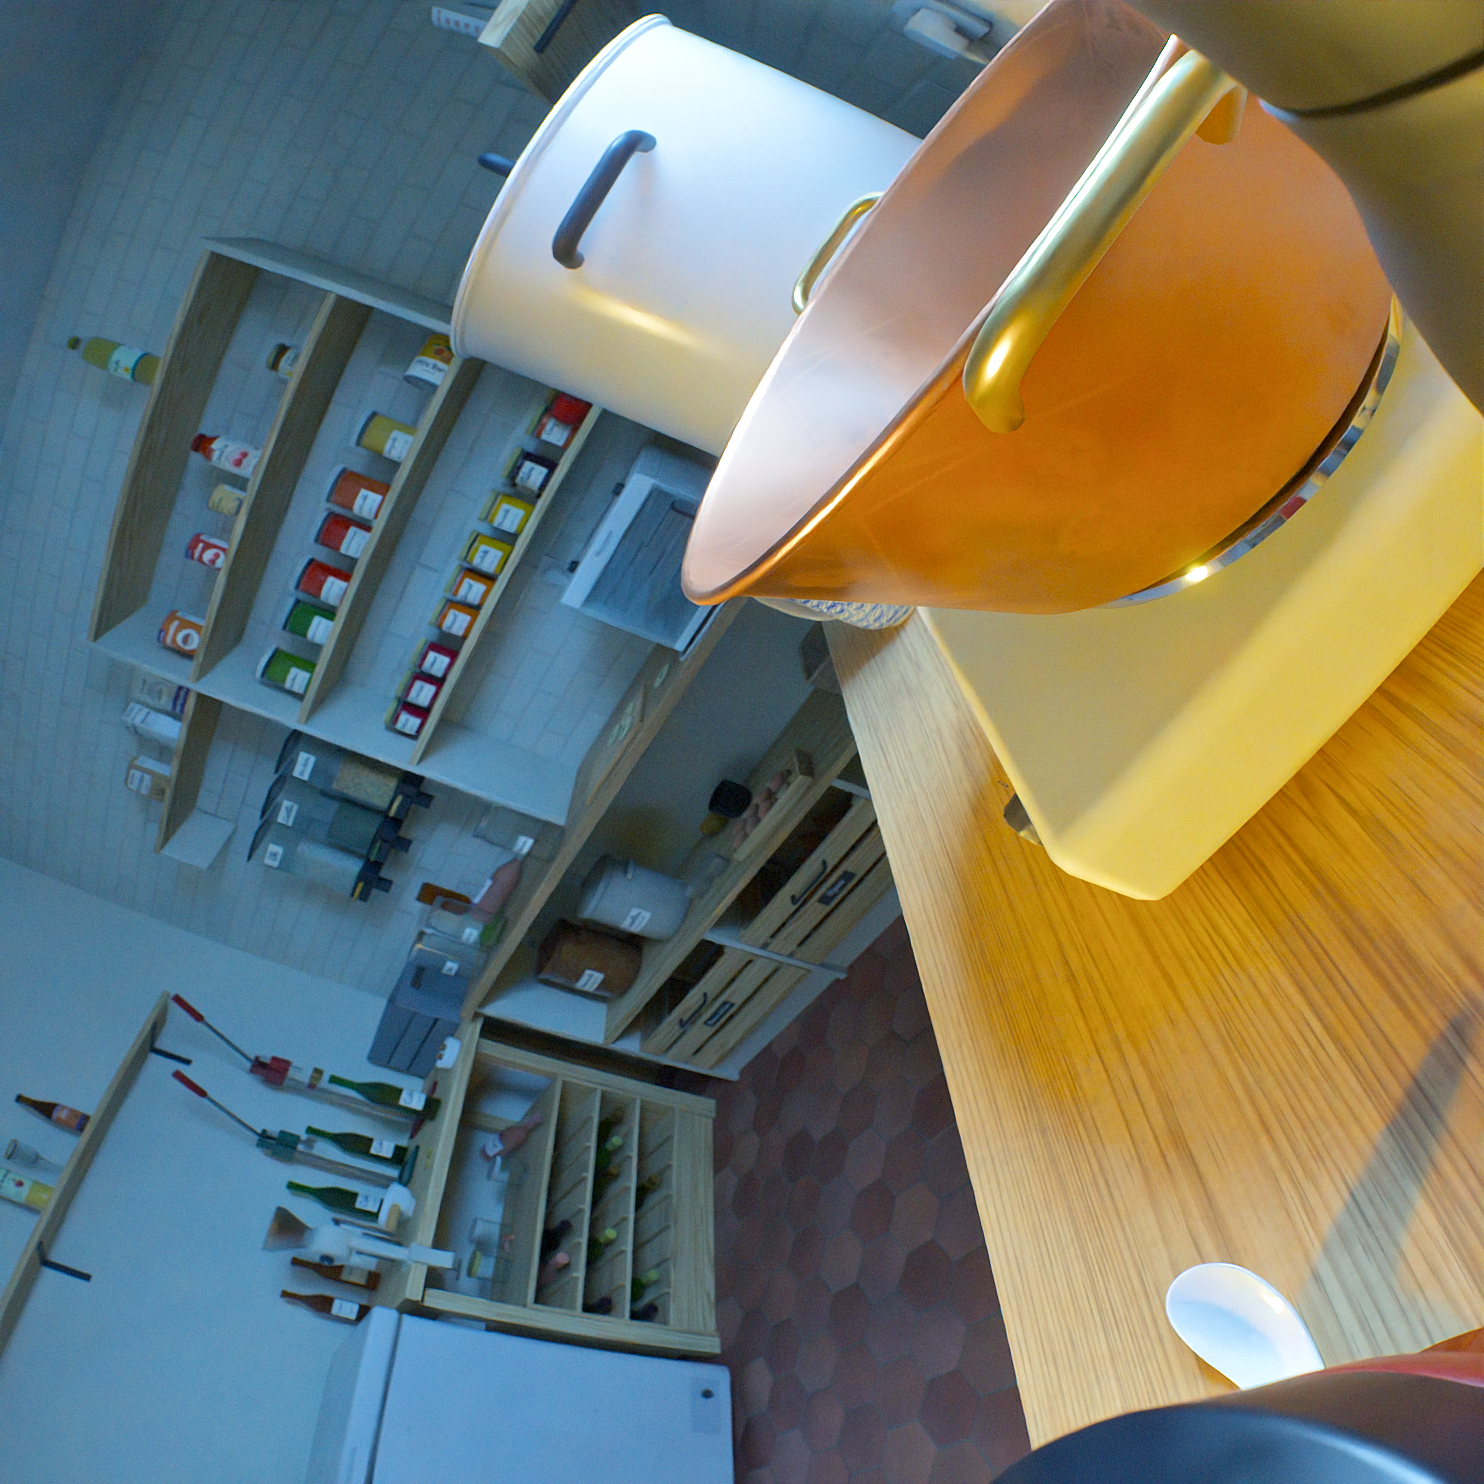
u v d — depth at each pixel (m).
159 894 2.733
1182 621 0.297
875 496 0.223
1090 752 0.313
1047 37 0.312
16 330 1.659
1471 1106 0.189
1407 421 0.231
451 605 2.024
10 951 2.383
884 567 0.264
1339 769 0.286
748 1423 1.690
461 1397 1.494
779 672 2.331
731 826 2.432
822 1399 1.550
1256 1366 0.193
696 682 2.340
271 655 2.109
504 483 1.944
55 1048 2.218
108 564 1.815
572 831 2.100
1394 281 0.064
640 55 0.510
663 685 1.931
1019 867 0.431
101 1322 1.650
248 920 2.801
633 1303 2.198
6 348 1.663
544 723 2.407
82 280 1.670
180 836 2.411
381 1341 1.528
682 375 0.636
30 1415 1.350
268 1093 2.488
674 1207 2.305
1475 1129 0.185
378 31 1.428
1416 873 0.241
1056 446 0.214
